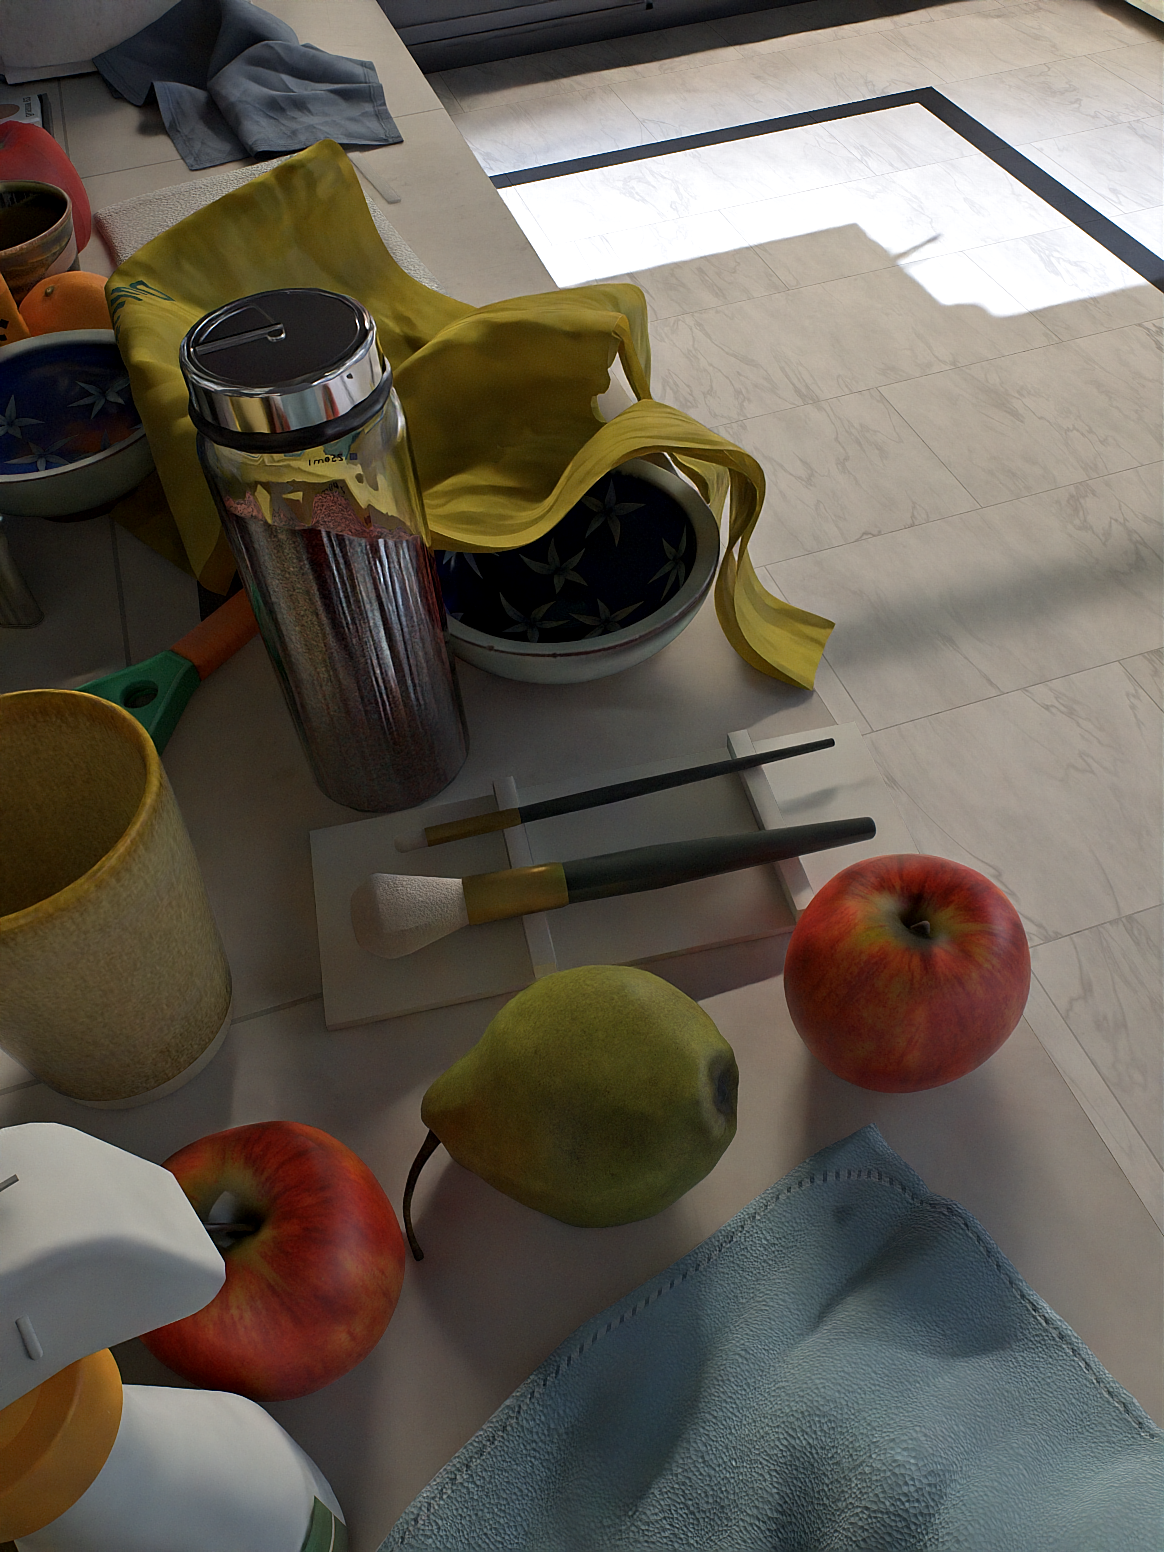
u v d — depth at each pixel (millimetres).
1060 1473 291
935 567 1695
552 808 426
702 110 2698
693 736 466
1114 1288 330
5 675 510
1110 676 1545
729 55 2886
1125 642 1582
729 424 1939
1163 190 2343
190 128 854
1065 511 1755
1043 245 2238
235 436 332
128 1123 378
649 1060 315
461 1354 329
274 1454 263
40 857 378
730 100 2723
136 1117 379
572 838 433
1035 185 2386
